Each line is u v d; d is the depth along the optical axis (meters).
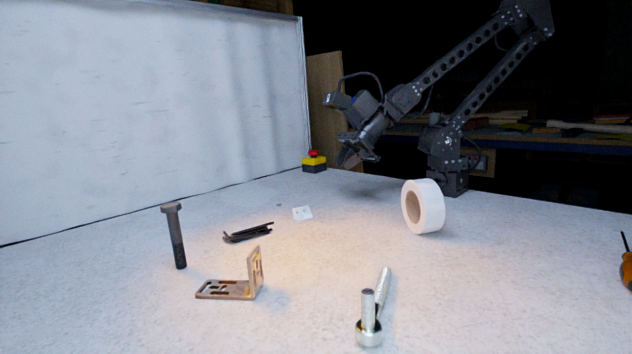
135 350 0.409
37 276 0.609
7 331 0.461
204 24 1.023
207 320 0.456
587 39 6.481
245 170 1.178
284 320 0.445
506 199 0.839
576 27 6.552
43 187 0.797
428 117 2.716
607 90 6.464
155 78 0.946
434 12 8.419
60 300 0.527
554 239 0.616
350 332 0.415
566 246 0.588
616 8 6.134
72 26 0.796
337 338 0.406
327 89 1.692
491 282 0.498
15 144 0.752
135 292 0.536
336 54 1.591
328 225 0.751
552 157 4.706
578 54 6.612
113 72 0.873
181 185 1.038
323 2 10.785
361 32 10.035
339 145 1.742
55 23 0.772
